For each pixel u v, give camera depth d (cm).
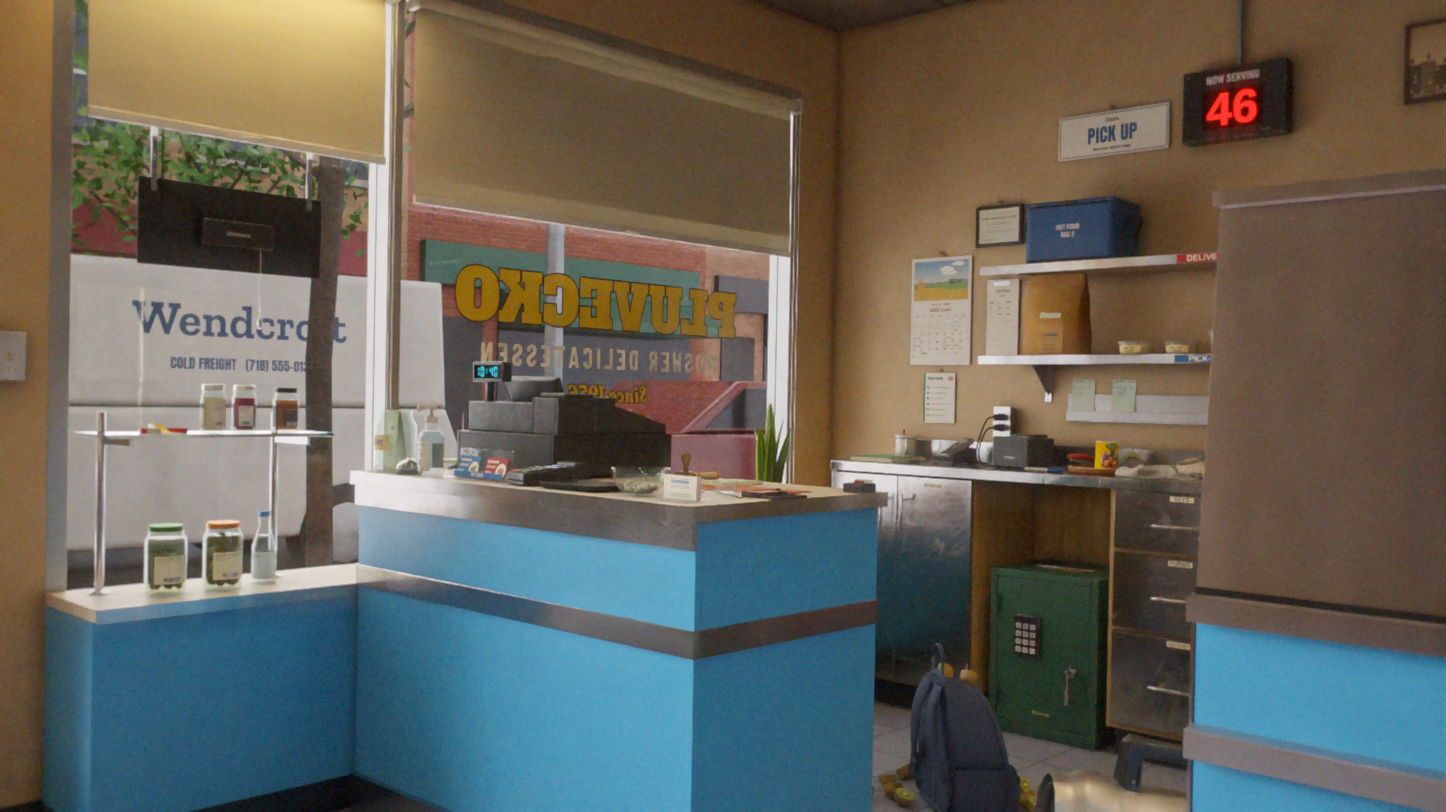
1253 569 169.8
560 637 274.6
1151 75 436.6
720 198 476.8
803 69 514.3
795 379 506.3
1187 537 381.5
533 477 287.3
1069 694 413.3
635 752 257.7
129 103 317.3
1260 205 174.6
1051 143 462.9
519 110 406.9
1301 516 166.4
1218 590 172.5
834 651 279.2
